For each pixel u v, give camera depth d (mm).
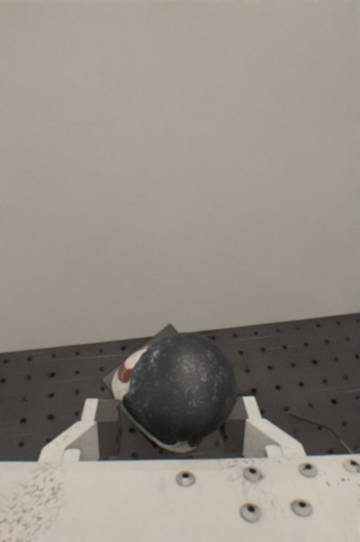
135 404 162
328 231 453
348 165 407
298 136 381
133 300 470
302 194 419
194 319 504
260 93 351
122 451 404
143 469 141
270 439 168
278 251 460
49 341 489
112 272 442
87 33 305
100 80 326
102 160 366
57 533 119
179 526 122
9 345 483
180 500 130
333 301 523
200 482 136
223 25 315
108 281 448
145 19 305
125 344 501
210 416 153
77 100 332
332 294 515
